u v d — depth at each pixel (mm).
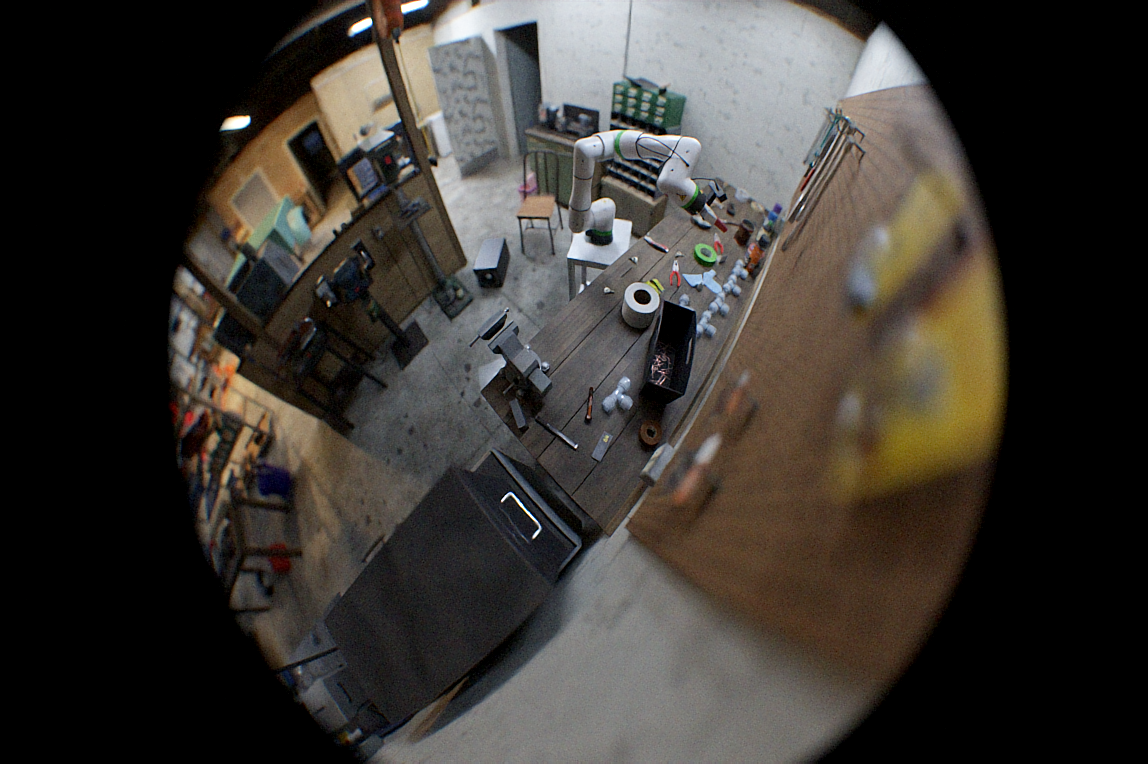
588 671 196
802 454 150
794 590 79
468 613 347
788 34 601
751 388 368
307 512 1312
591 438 903
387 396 1875
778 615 76
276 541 1060
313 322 1188
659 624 188
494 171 3446
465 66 2118
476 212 2935
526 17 1494
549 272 2451
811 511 106
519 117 3083
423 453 1701
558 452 880
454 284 2097
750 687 64
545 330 1085
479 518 432
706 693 81
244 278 679
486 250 2234
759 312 641
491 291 2349
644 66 1465
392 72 804
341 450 1626
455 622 334
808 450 145
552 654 302
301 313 1184
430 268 2154
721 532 191
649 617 212
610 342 1067
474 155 3283
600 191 2683
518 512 641
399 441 1722
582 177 1020
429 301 2308
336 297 1161
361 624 282
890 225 91
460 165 3192
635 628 213
